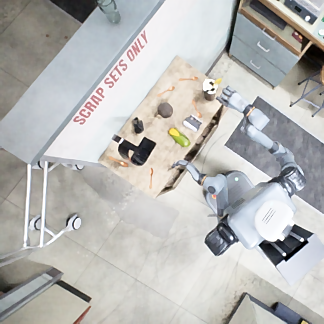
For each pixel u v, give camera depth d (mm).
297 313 1804
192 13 1013
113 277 1722
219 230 810
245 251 1869
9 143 645
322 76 1508
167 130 1096
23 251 1650
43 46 1746
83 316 1539
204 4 1064
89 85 683
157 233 1783
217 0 1167
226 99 879
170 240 1793
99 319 1693
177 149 1097
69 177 1719
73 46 683
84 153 916
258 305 1681
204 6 1077
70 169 1724
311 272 1935
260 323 1418
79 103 685
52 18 1767
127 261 1742
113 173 1764
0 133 644
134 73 888
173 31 960
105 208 1742
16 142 648
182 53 1178
